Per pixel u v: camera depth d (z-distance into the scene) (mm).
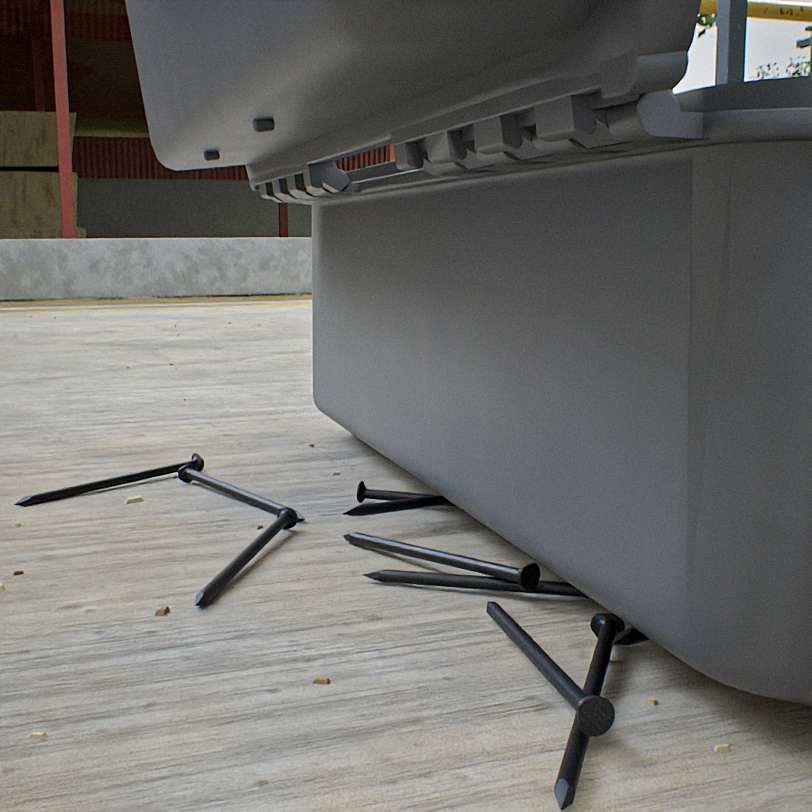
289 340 1265
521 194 335
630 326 272
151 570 392
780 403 230
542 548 329
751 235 230
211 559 405
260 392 841
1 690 288
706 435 243
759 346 231
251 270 1980
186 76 411
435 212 414
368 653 313
